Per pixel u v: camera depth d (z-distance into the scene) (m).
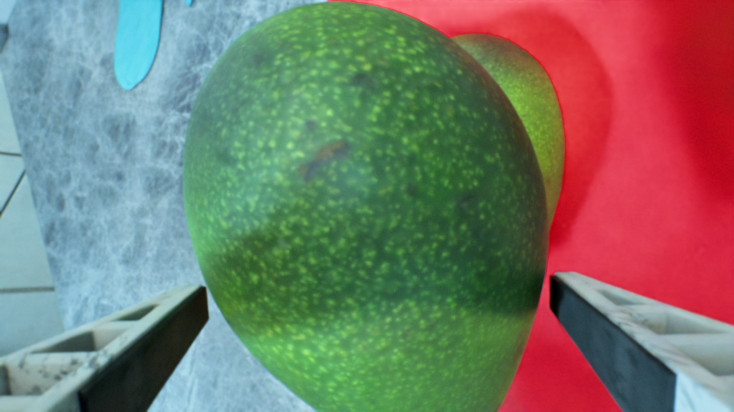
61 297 0.605
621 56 0.229
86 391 0.070
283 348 0.095
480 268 0.090
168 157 0.495
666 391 0.069
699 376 0.066
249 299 0.092
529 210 0.098
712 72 0.195
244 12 0.442
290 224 0.084
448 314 0.091
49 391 0.068
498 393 0.115
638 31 0.217
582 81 0.248
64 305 0.600
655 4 0.205
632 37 0.221
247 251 0.088
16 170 1.089
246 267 0.089
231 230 0.089
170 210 0.489
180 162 0.484
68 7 0.638
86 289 0.572
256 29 0.098
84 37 0.609
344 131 0.083
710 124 0.201
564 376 0.231
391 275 0.085
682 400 0.067
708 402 0.062
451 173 0.086
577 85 0.250
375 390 0.096
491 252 0.091
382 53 0.088
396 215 0.083
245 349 0.418
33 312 1.480
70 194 0.607
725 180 0.197
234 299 0.095
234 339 0.426
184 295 0.110
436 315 0.090
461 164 0.087
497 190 0.091
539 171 0.106
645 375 0.074
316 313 0.088
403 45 0.090
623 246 0.237
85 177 0.588
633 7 0.213
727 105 0.192
